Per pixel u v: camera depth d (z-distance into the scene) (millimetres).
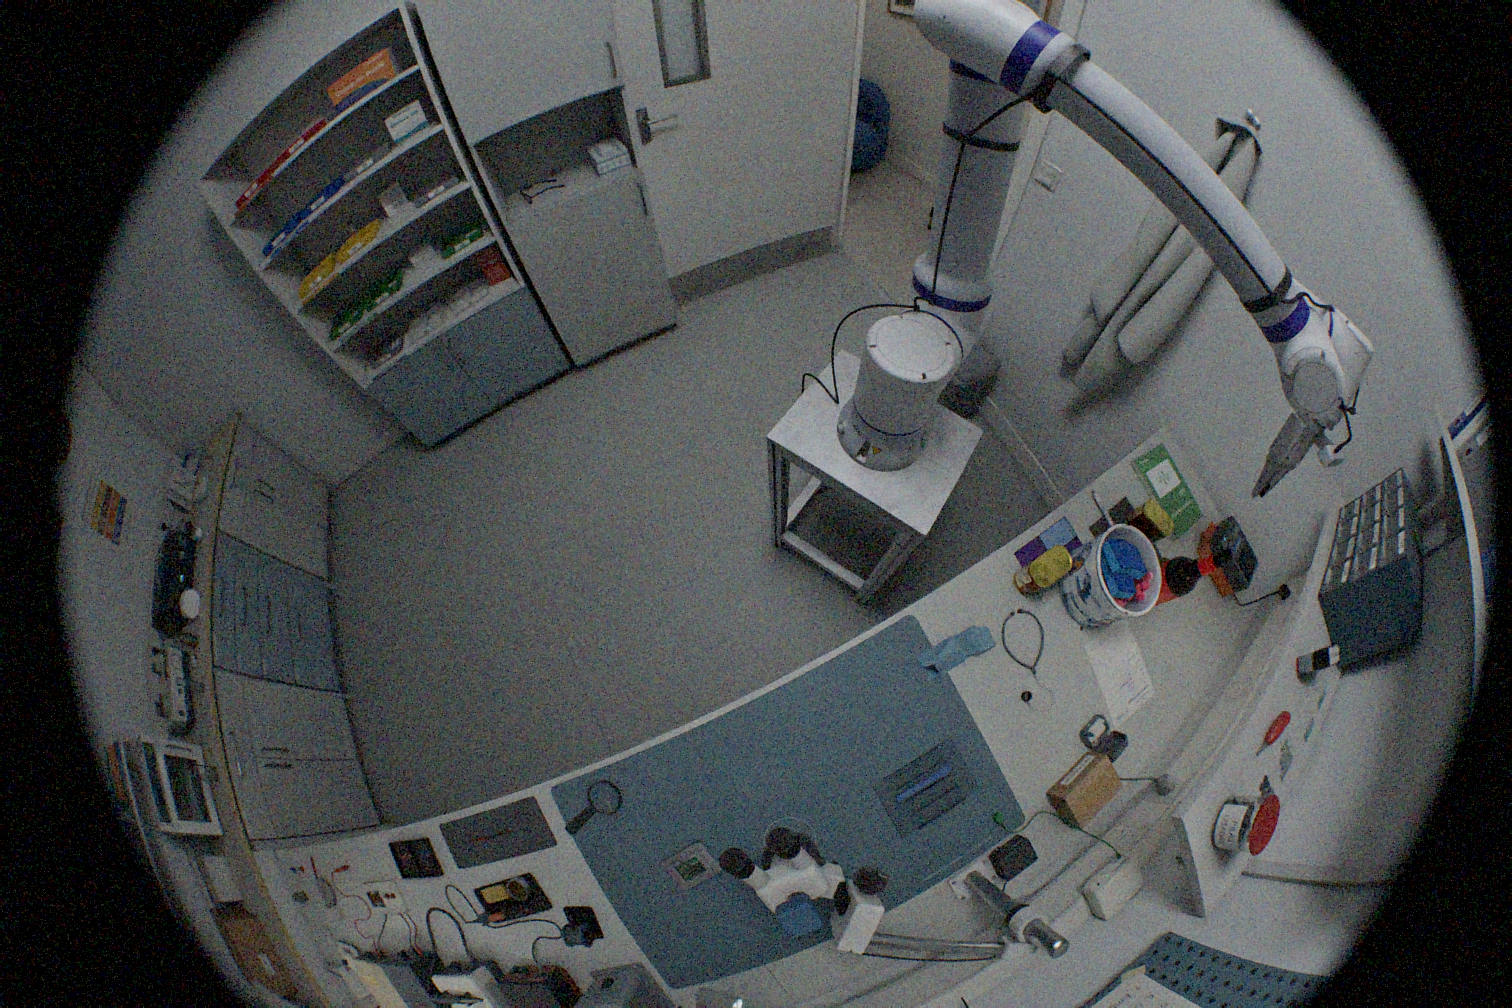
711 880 629
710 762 715
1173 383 916
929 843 647
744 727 739
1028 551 851
